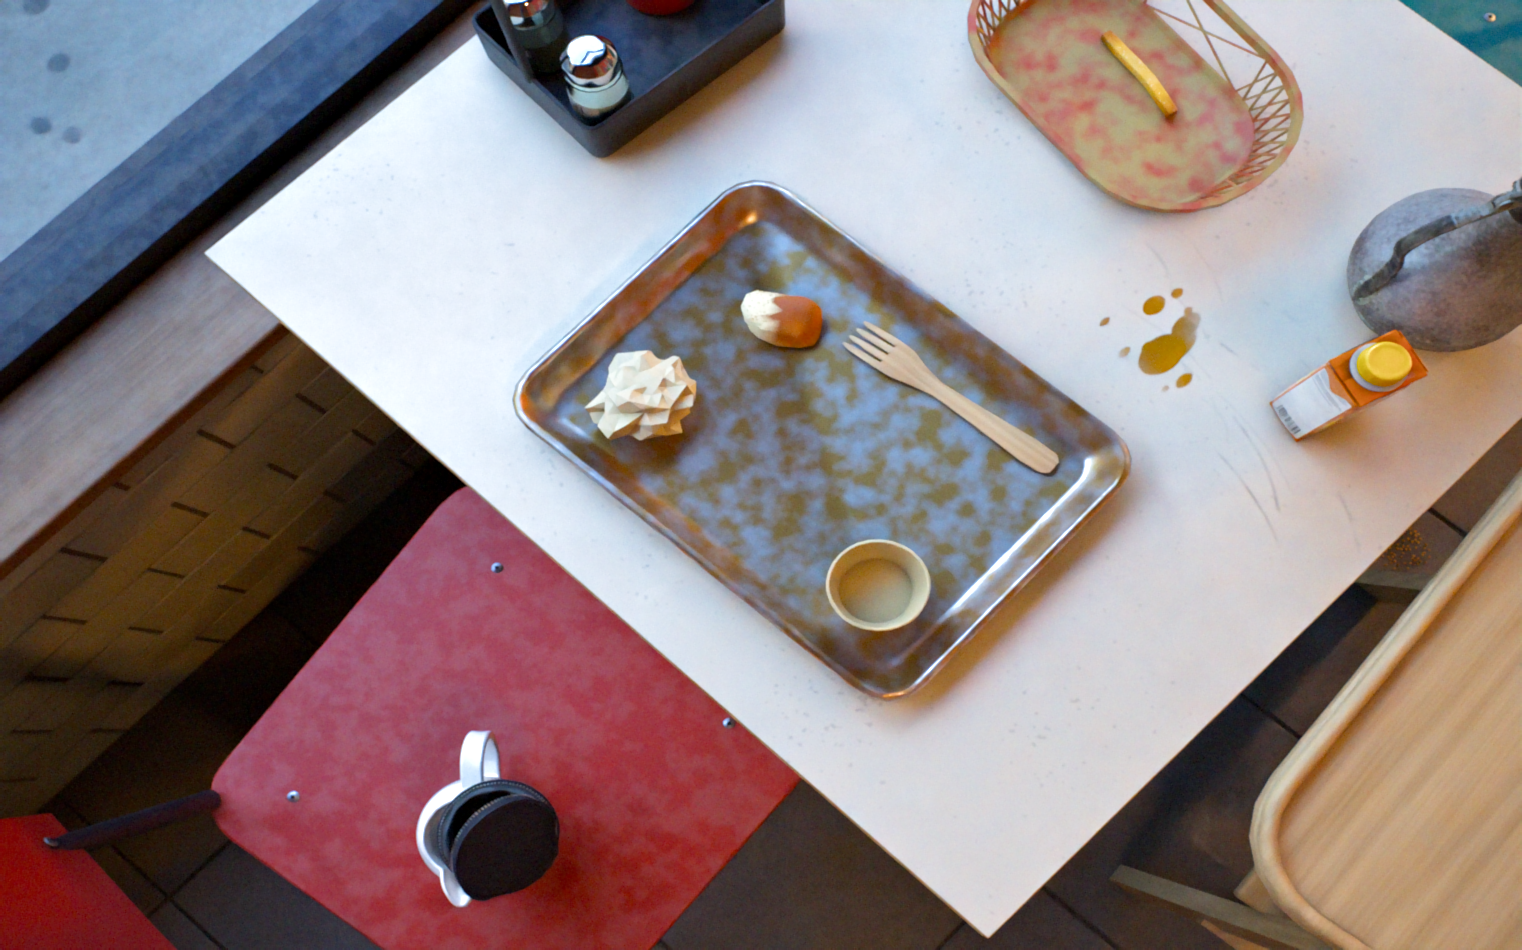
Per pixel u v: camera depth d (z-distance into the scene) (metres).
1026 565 0.855
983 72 0.947
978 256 0.918
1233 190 0.878
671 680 1.144
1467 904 0.827
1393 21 0.950
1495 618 0.863
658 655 1.148
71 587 1.214
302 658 1.606
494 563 1.166
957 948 1.526
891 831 0.840
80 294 1.069
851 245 0.896
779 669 0.862
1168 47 0.946
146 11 1.789
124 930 0.900
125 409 1.076
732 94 0.946
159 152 1.149
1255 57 0.946
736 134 0.940
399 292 0.919
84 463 1.067
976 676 0.859
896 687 0.840
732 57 0.933
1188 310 0.907
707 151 0.938
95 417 1.075
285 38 1.169
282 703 1.145
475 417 0.900
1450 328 0.825
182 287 1.096
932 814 0.842
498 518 1.175
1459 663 0.857
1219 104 0.937
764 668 0.862
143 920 0.931
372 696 1.145
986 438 0.891
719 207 0.904
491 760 1.087
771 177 0.933
